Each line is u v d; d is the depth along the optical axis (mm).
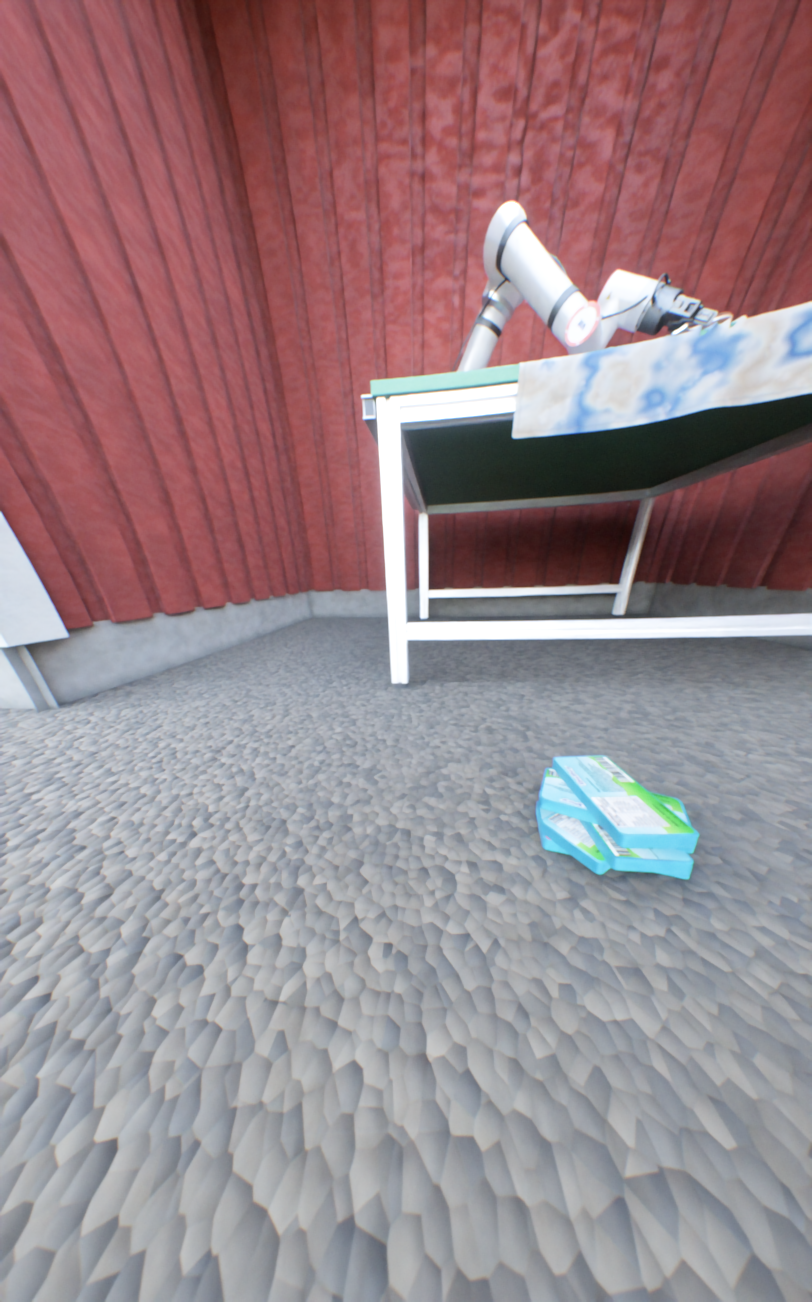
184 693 1038
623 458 1313
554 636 923
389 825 488
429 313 1864
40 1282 230
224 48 1723
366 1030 290
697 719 793
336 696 980
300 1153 247
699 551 1855
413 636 963
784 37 1586
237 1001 312
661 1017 301
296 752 687
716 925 366
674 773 599
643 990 315
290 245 1871
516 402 732
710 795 547
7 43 1050
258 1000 311
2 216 960
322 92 1725
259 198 1826
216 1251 227
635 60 1618
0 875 452
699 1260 226
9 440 910
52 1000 329
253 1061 281
